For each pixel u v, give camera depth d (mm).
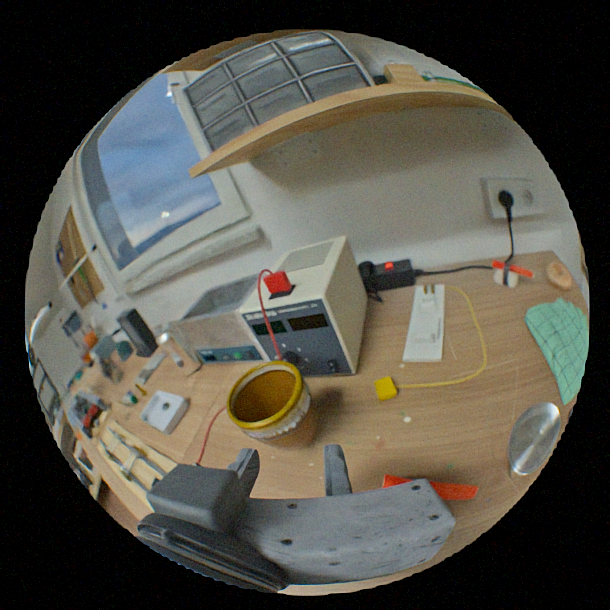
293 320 335
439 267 522
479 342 319
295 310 325
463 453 207
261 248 633
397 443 260
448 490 155
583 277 302
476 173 372
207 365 561
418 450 240
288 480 269
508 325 311
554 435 122
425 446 240
